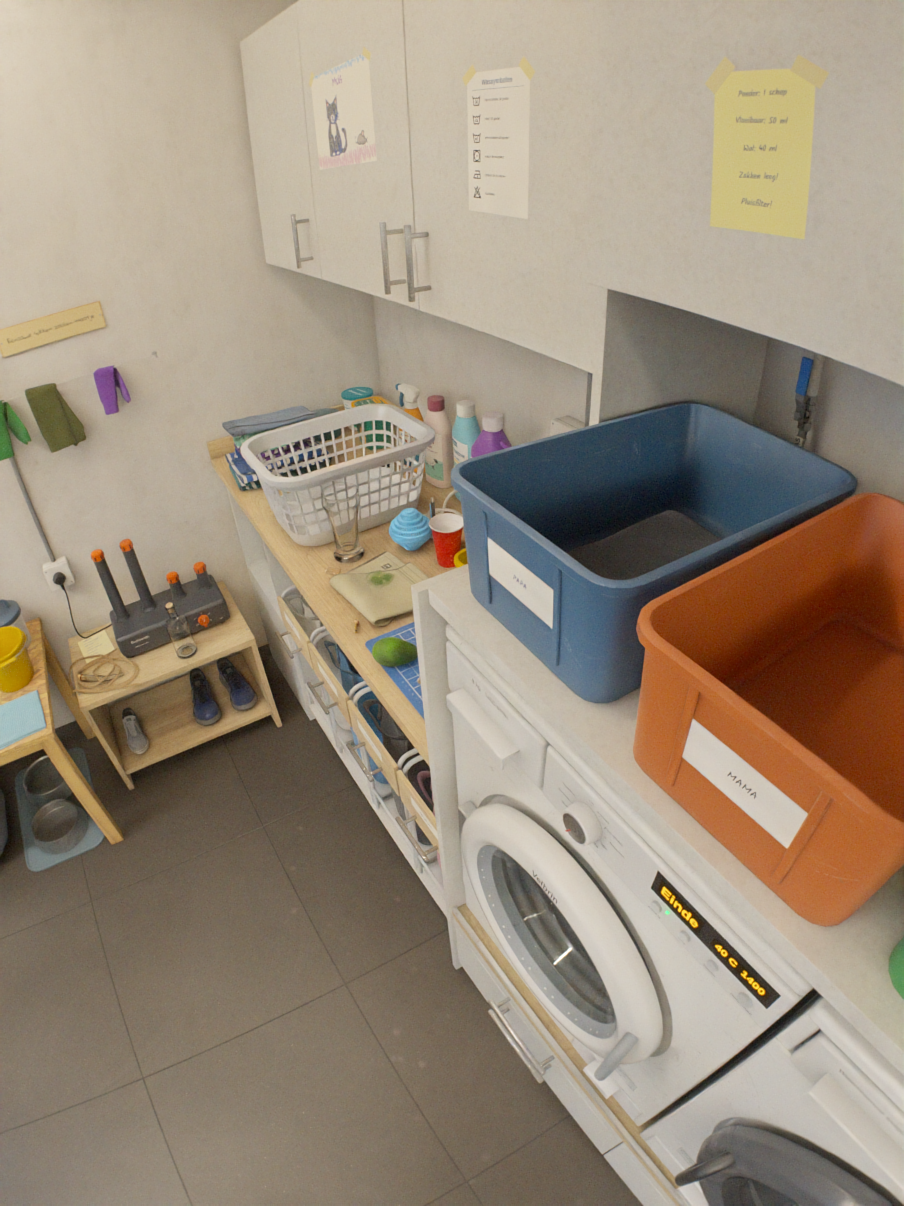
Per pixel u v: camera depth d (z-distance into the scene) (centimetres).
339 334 207.1
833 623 74.7
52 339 158.1
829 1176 46.4
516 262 86.7
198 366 187.7
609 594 54.8
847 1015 41.2
